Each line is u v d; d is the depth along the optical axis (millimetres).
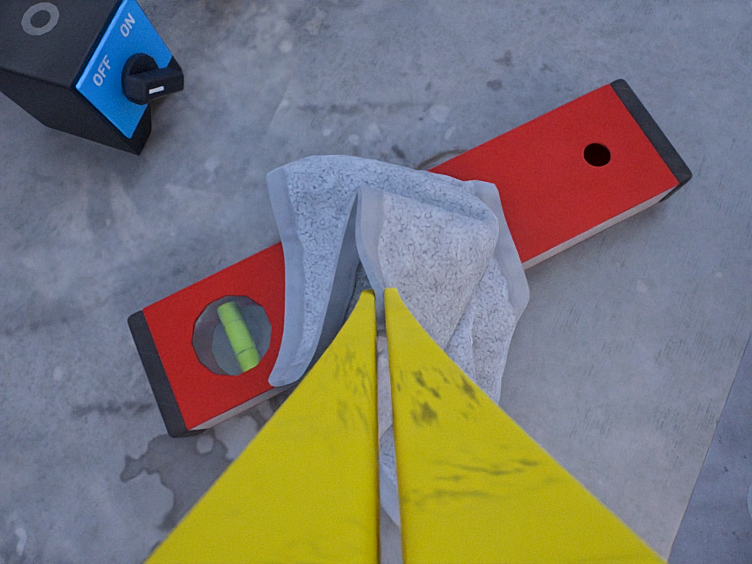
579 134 213
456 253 166
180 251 235
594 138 212
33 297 234
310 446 64
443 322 174
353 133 244
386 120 245
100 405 220
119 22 206
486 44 252
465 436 63
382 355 155
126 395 221
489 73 248
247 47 259
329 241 199
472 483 54
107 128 225
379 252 157
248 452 63
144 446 215
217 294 205
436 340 175
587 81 244
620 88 216
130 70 215
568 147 211
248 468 60
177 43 263
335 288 164
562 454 205
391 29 257
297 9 263
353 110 247
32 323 231
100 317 230
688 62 243
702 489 977
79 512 210
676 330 214
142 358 201
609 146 211
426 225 162
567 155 211
